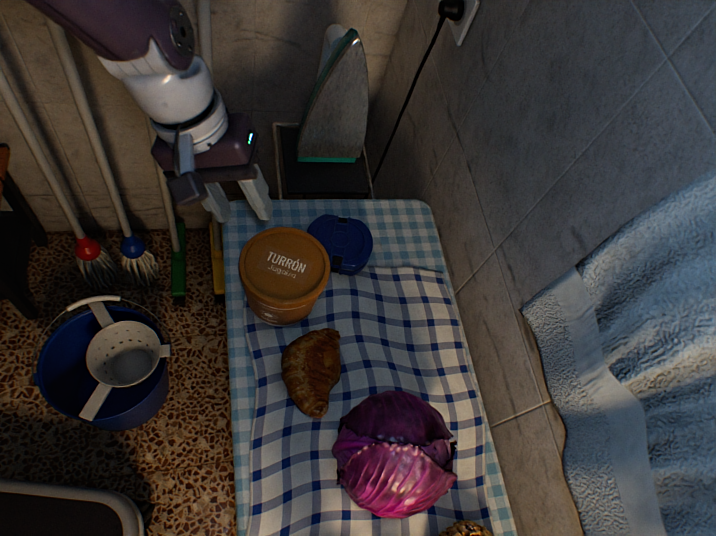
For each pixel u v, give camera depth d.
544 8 0.656
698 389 0.336
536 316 0.496
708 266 0.310
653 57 0.496
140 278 1.598
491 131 0.798
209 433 1.481
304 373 0.665
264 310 0.694
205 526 1.369
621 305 0.385
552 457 0.683
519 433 0.760
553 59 0.643
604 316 0.406
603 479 0.405
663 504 0.350
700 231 0.322
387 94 1.274
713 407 0.323
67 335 1.315
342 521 0.647
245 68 1.207
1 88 0.932
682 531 0.332
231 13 1.073
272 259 0.691
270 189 1.655
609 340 0.395
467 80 0.866
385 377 0.751
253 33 1.125
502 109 0.764
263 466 0.657
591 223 0.591
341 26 0.773
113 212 1.627
